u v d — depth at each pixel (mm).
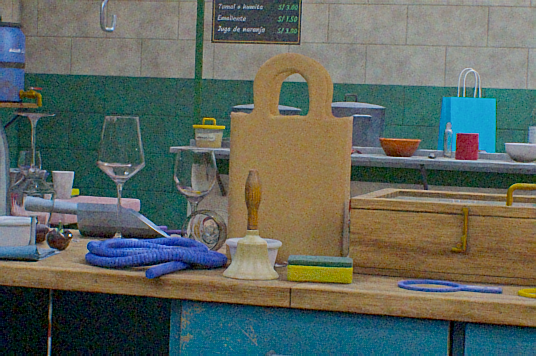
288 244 2171
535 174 4903
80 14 7143
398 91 6696
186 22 6984
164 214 7058
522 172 4915
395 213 2050
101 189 7149
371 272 2063
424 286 1952
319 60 6800
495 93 6567
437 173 5000
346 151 2159
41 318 2543
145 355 2527
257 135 2171
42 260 2093
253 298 1910
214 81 6955
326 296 1881
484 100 5392
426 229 2038
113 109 7113
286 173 2167
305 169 2162
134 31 7064
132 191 7102
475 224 2017
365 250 2065
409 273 2047
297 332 1911
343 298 1875
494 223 2010
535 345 1821
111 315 2542
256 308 1926
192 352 1955
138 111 7075
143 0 7044
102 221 2445
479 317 1824
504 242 2007
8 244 2260
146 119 7065
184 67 6997
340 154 2152
